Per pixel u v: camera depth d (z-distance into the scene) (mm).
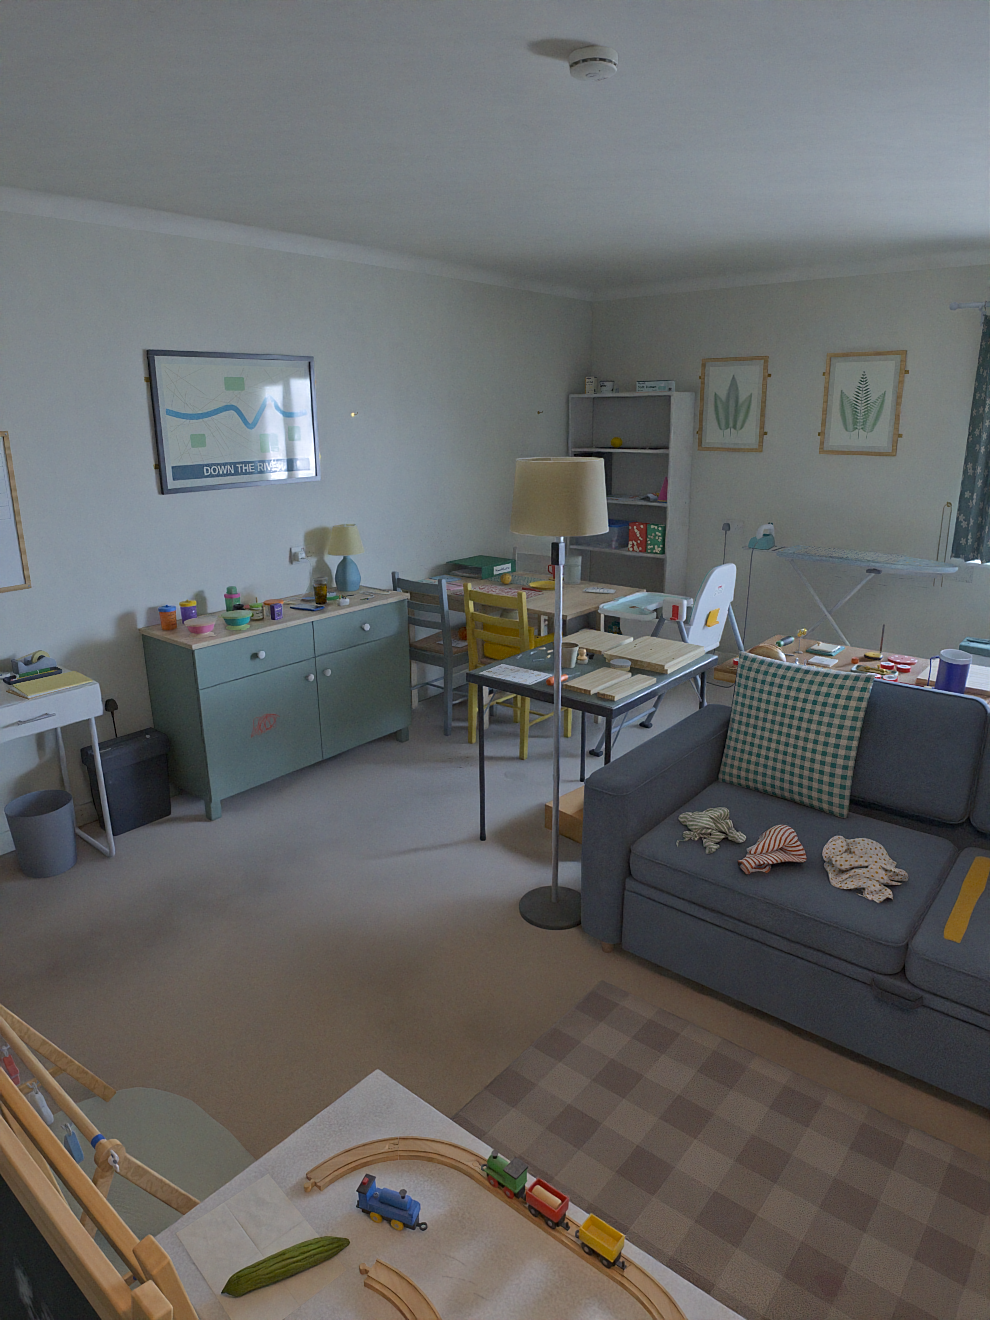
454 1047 2250
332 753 3977
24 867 3089
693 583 5668
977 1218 1706
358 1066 2184
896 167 2763
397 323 4399
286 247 3800
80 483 3279
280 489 4016
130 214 3217
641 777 2495
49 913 2872
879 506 4777
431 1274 1219
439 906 2912
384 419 4446
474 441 5021
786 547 5057
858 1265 1619
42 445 3142
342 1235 1282
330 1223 1302
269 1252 1252
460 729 4556
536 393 5398
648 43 1832
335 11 1664
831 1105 2023
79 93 2041
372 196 3142
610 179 2947
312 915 2864
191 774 3562
